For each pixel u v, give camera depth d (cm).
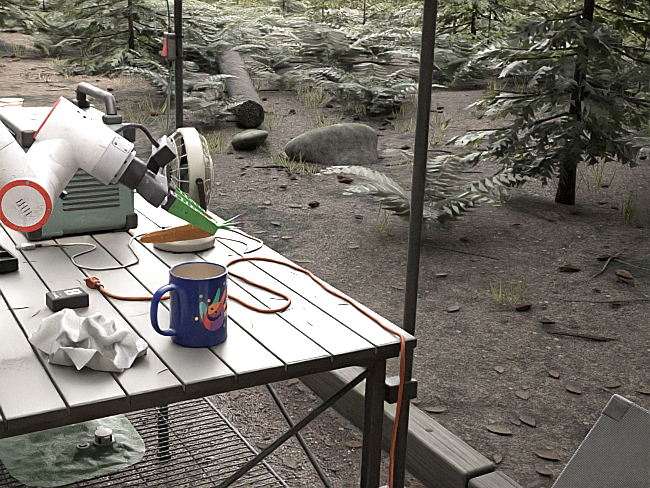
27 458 169.7
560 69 463.8
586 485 80.6
